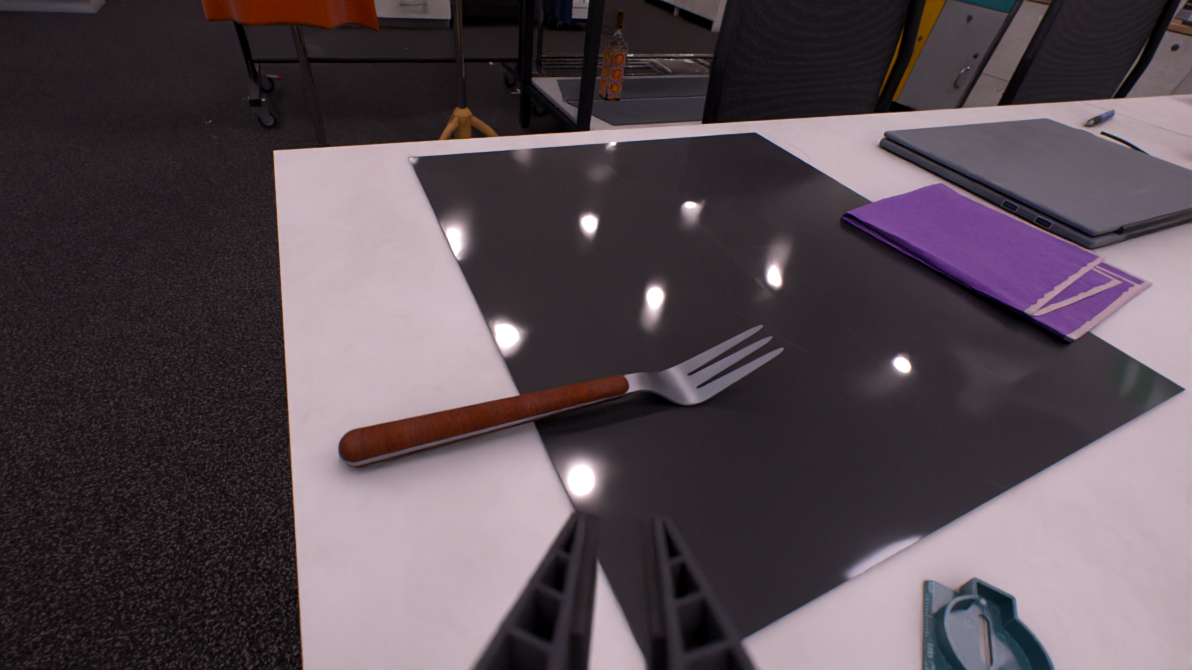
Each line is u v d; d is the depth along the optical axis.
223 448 1.012
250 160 1.913
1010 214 0.463
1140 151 0.641
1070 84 1.160
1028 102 1.137
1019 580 0.197
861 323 0.309
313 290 0.278
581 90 1.830
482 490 0.200
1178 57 2.197
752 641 0.170
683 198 0.409
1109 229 0.422
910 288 0.345
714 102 0.742
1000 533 0.211
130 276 1.359
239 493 0.947
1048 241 0.421
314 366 0.238
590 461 0.213
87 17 3.000
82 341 1.175
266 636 0.783
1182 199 0.493
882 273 0.356
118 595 0.802
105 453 0.976
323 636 0.157
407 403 0.228
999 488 0.227
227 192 1.727
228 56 2.762
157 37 2.869
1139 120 0.800
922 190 0.456
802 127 0.586
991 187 0.474
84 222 1.513
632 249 0.343
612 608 0.173
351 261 0.301
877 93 0.951
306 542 0.178
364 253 0.308
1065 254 0.404
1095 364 0.304
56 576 0.812
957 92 2.978
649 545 0.085
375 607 0.165
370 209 0.347
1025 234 0.424
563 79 2.382
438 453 0.210
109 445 0.990
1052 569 0.202
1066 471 0.241
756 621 0.173
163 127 2.038
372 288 0.285
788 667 0.165
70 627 0.763
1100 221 0.428
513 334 0.267
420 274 0.299
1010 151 0.546
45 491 0.910
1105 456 0.251
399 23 3.622
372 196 0.360
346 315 0.266
